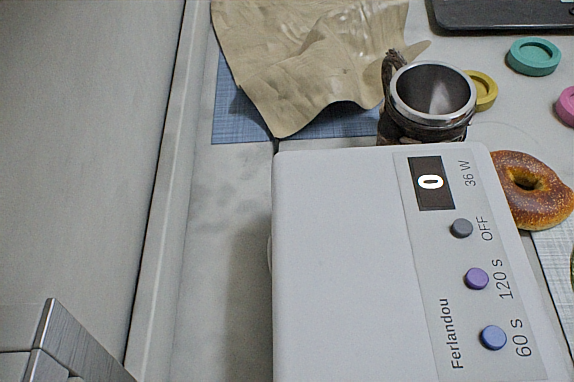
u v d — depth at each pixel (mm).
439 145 440
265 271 489
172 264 458
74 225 310
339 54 607
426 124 463
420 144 443
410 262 371
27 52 265
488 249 374
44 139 278
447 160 428
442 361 325
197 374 431
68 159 306
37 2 278
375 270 368
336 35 654
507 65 658
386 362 327
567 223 504
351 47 664
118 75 402
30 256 258
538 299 350
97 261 342
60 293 288
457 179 415
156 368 393
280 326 346
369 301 353
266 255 500
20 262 248
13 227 244
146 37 485
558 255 483
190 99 574
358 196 409
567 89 599
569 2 707
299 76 579
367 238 385
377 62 635
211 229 522
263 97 597
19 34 258
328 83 567
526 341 331
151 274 413
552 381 315
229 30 714
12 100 249
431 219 392
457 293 354
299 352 333
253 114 620
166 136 509
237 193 549
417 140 481
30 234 259
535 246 491
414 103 544
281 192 416
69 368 203
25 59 263
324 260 375
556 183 508
